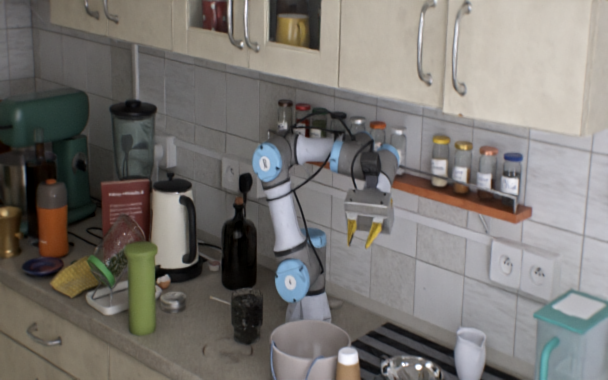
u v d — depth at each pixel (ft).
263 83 8.731
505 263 7.042
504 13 5.591
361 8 6.396
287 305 8.228
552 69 5.449
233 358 7.251
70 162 10.091
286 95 8.539
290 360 6.578
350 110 8.015
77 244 9.509
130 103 8.966
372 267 8.101
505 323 7.219
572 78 5.380
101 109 10.668
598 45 5.366
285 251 7.197
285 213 7.198
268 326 7.811
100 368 8.009
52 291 8.381
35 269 8.779
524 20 5.515
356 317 8.038
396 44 6.229
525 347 7.126
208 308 8.119
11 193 9.568
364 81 6.471
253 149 8.964
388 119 7.732
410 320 7.860
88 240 9.627
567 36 5.362
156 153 9.722
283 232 7.219
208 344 7.466
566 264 6.779
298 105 8.235
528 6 5.486
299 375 6.584
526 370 7.123
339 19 6.559
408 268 7.816
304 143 7.385
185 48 7.792
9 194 9.583
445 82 5.927
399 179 7.487
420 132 7.519
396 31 6.214
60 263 8.854
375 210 6.501
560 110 5.456
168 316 7.943
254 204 9.070
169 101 9.772
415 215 7.626
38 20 11.302
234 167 9.003
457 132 7.269
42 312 8.562
